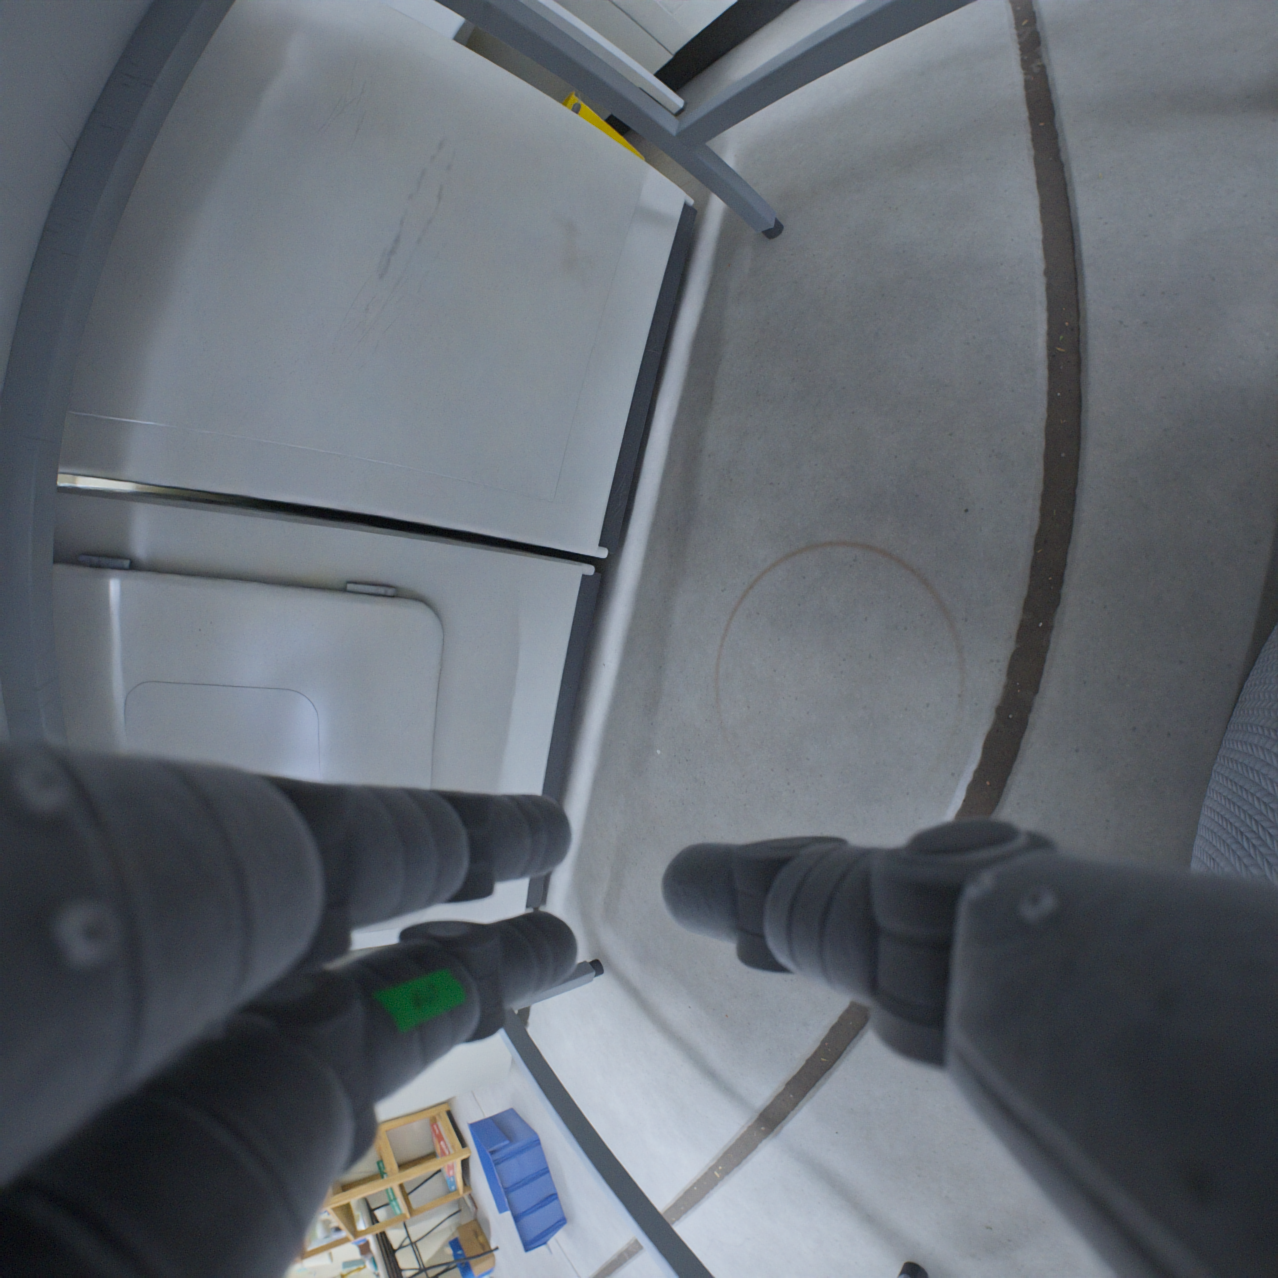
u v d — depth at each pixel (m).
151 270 0.209
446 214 0.372
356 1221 1.253
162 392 0.259
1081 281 0.215
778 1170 0.340
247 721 0.388
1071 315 0.232
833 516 0.428
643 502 0.661
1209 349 0.148
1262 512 0.136
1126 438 0.210
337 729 0.463
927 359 0.341
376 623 0.470
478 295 0.435
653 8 0.433
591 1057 0.667
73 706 0.251
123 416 0.240
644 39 0.511
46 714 0.162
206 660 0.349
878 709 0.380
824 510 0.436
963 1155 0.207
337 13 0.184
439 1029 0.051
